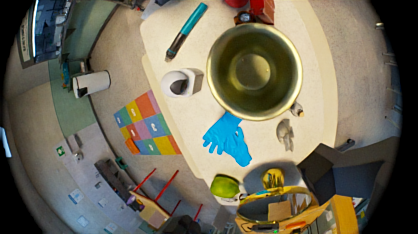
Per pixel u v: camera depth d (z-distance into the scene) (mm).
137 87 1433
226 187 442
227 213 1042
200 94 428
